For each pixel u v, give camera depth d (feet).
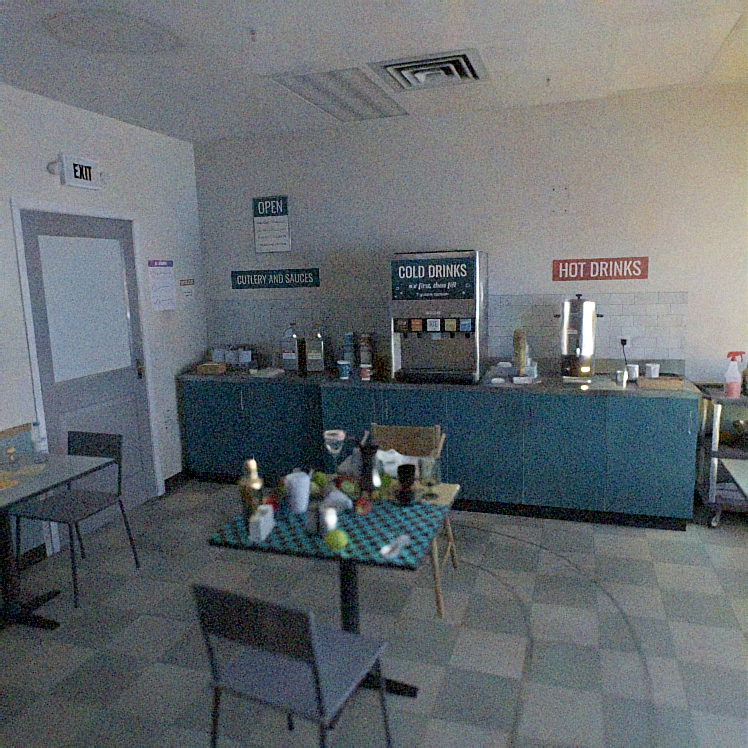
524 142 13.922
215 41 9.443
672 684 7.960
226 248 16.733
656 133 13.070
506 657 8.621
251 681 5.974
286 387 14.904
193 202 16.619
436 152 14.569
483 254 13.642
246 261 16.607
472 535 12.601
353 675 6.015
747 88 12.435
